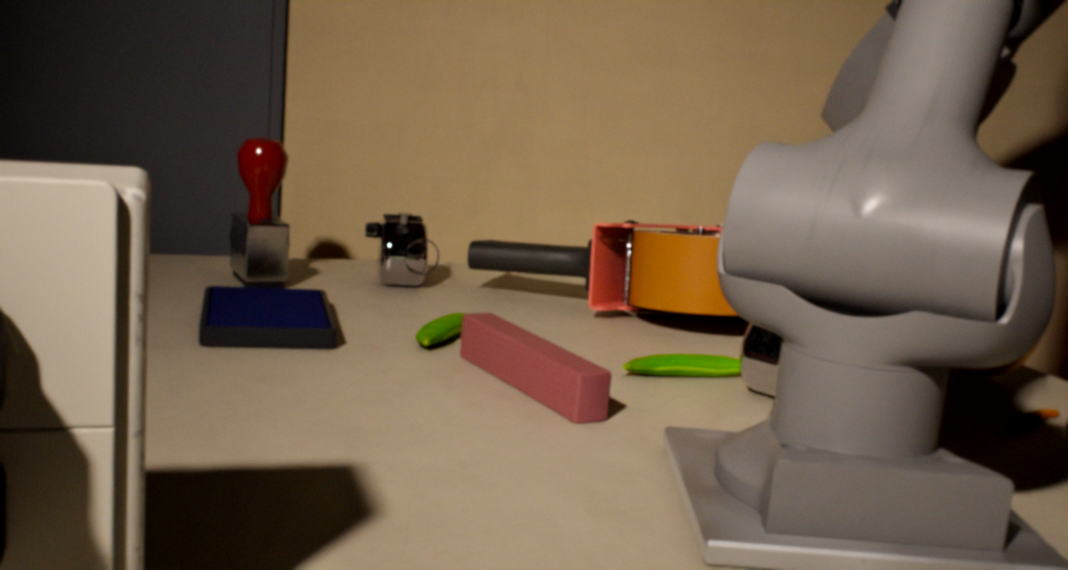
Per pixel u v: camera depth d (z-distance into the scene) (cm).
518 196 103.2
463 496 46.3
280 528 41.8
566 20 101.1
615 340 74.6
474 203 102.2
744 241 45.8
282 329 65.6
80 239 28.2
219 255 97.2
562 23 101.0
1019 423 62.8
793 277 45.3
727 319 83.8
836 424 44.5
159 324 69.0
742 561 41.6
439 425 54.8
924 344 42.7
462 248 102.7
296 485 46.0
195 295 77.2
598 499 47.2
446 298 82.9
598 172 105.0
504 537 42.7
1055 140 118.9
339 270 89.7
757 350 62.8
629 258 81.4
